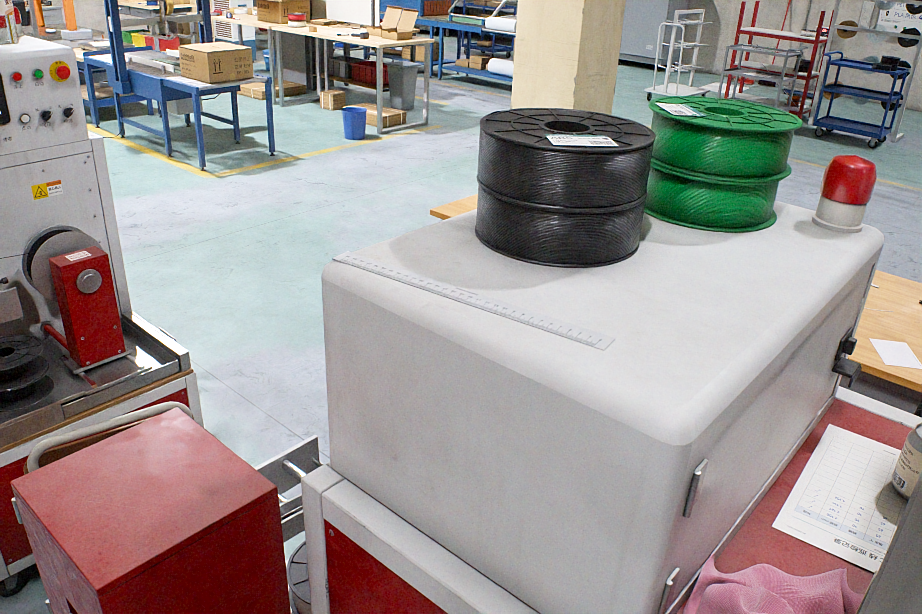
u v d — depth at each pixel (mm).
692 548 697
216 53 5637
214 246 4513
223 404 3033
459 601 745
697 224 941
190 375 2323
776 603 715
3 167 2067
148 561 787
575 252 797
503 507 713
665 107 957
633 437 578
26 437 1973
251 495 888
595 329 681
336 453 893
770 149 897
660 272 806
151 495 878
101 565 775
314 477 894
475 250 837
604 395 592
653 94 9826
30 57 2024
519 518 702
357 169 6087
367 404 814
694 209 933
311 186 5638
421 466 782
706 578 735
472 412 699
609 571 643
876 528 851
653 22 11406
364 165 6199
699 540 709
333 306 798
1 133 2033
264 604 960
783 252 878
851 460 968
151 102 7496
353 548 863
